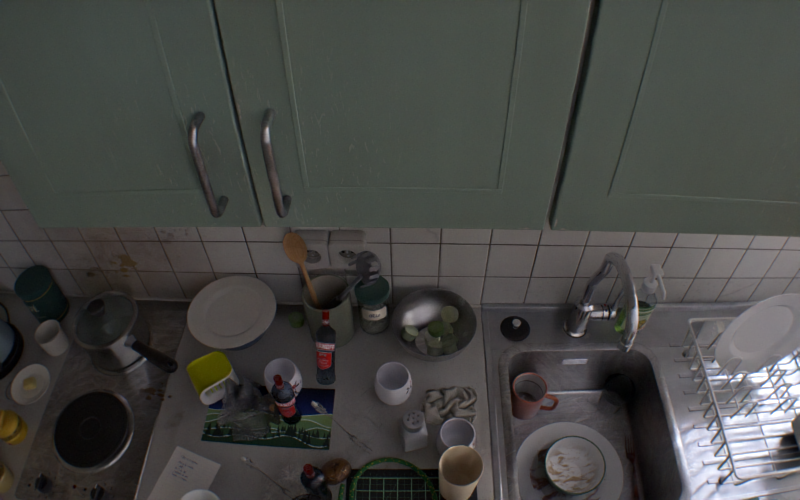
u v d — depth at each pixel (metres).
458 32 0.435
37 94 0.470
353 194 0.572
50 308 1.142
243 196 0.576
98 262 1.150
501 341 1.168
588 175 0.545
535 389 1.223
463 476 0.945
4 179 0.960
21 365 1.092
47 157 0.531
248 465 0.958
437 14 0.424
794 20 0.395
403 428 0.948
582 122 0.497
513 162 0.536
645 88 0.465
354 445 0.997
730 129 0.490
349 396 1.071
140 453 0.963
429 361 1.073
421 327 1.177
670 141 0.507
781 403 0.962
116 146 0.523
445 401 1.051
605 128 0.501
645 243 1.070
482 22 0.428
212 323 1.087
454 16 0.425
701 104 0.472
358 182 0.560
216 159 0.538
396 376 1.080
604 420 1.202
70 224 0.610
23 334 1.154
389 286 1.107
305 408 1.048
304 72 0.466
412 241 1.081
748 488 0.902
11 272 1.188
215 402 1.051
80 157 0.533
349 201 0.580
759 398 1.040
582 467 1.107
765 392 1.050
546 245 1.082
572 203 0.574
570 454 1.124
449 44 0.444
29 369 1.073
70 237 1.089
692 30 0.417
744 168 0.526
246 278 1.160
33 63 0.444
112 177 0.555
